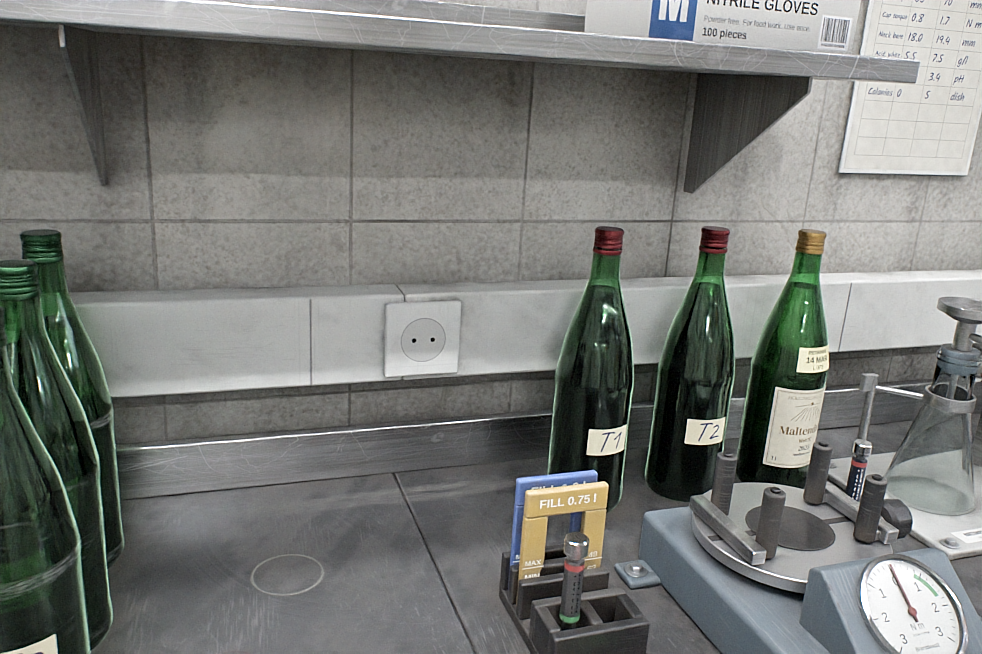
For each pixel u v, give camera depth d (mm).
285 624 709
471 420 999
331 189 882
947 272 1178
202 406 906
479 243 955
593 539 729
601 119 958
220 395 909
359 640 695
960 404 928
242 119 832
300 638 693
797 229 1096
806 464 986
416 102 884
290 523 864
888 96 1072
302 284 902
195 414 906
